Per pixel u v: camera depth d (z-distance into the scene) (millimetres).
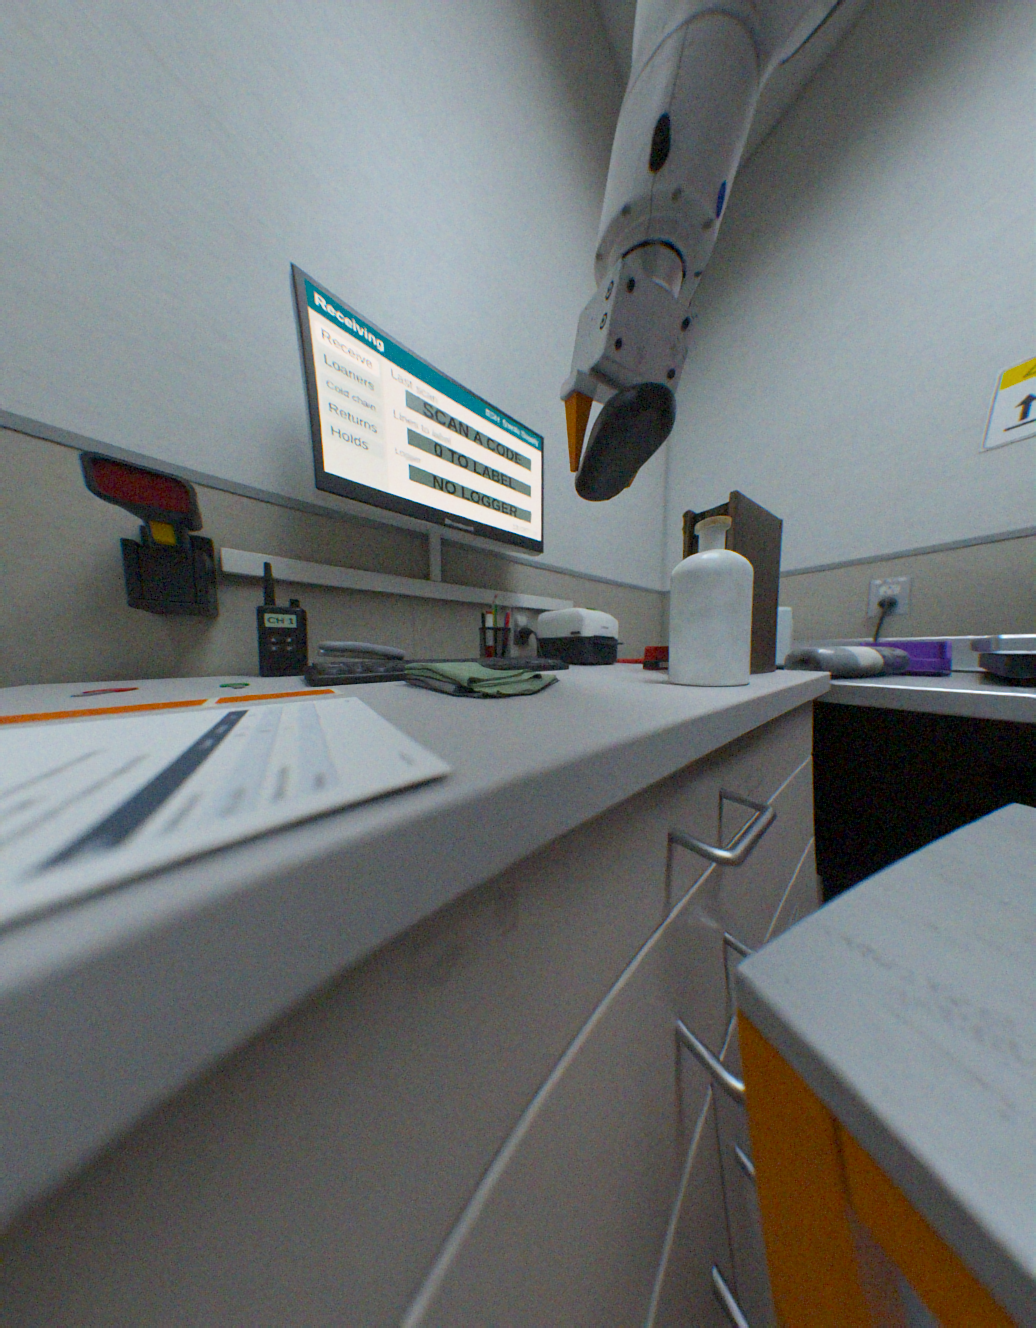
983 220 908
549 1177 147
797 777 488
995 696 459
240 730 162
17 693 333
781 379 1152
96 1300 73
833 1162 116
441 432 597
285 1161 87
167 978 58
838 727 1042
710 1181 249
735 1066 293
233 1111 80
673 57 208
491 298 835
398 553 691
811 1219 124
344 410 497
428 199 733
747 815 335
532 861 137
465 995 117
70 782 108
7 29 457
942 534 902
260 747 133
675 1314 210
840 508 1033
